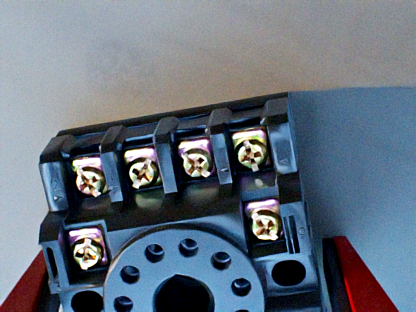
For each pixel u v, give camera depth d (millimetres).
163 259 179
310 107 202
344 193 206
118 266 180
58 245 182
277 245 183
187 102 203
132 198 190
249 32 199
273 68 200
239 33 199
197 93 202
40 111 205
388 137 202
